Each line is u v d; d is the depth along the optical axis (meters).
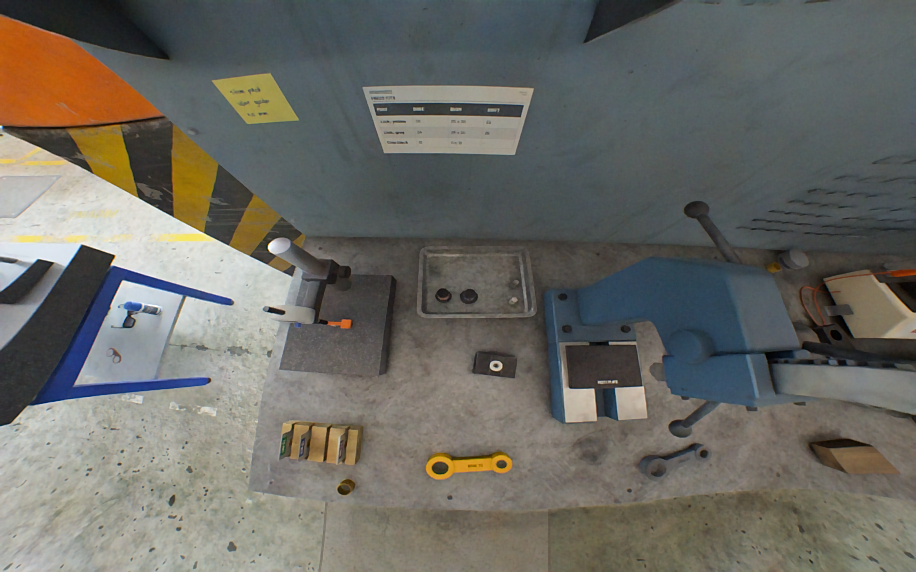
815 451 0.451
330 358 0.510
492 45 0.230
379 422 0.507
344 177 0.451
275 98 0.288
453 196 0.506
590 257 0.673
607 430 0.496
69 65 0.272
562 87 0.273
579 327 0.536
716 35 0.195
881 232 0.540
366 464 0.470
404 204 0.538
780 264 0.665
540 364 0.558
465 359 0.564
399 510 1.033
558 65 0.247
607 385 0.470
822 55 0.203
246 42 0.216
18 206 1.861
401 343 0.579
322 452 0.453
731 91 0.248
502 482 0.456
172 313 1.131
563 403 0.471
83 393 0.716
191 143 0.425
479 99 0.295
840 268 0.660
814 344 0.217
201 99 0.279
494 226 0.625
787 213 0.485
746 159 0.352
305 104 0.300
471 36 0.221
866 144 0.295
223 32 0.204
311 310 0.390
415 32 0.218
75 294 0.685
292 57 0.238
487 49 0.234
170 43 0.209
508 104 0.301
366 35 0.219
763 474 0.438
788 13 0.177
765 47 0.199
